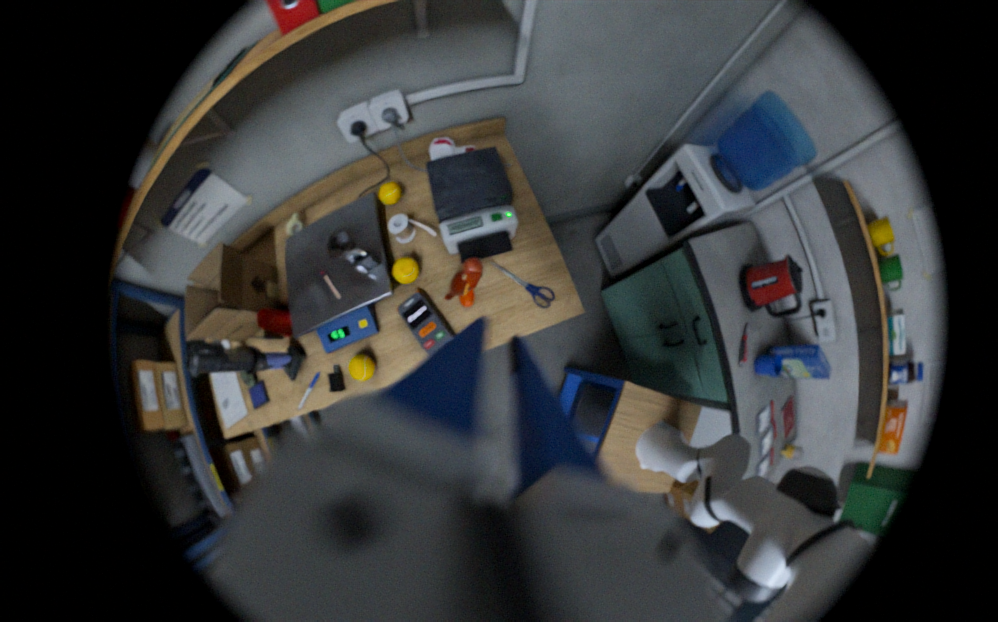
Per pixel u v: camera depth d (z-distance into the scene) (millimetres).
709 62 396
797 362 538
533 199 625
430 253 567
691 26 266
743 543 768
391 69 306
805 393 639
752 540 147
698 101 604
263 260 482
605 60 433
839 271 410
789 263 524
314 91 246
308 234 470
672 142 928
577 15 279
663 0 201
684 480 500
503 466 1332
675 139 903
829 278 464
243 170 269
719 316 649
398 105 384
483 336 108
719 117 652
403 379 54
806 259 553
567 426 79
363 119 370
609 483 56
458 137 596
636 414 735
